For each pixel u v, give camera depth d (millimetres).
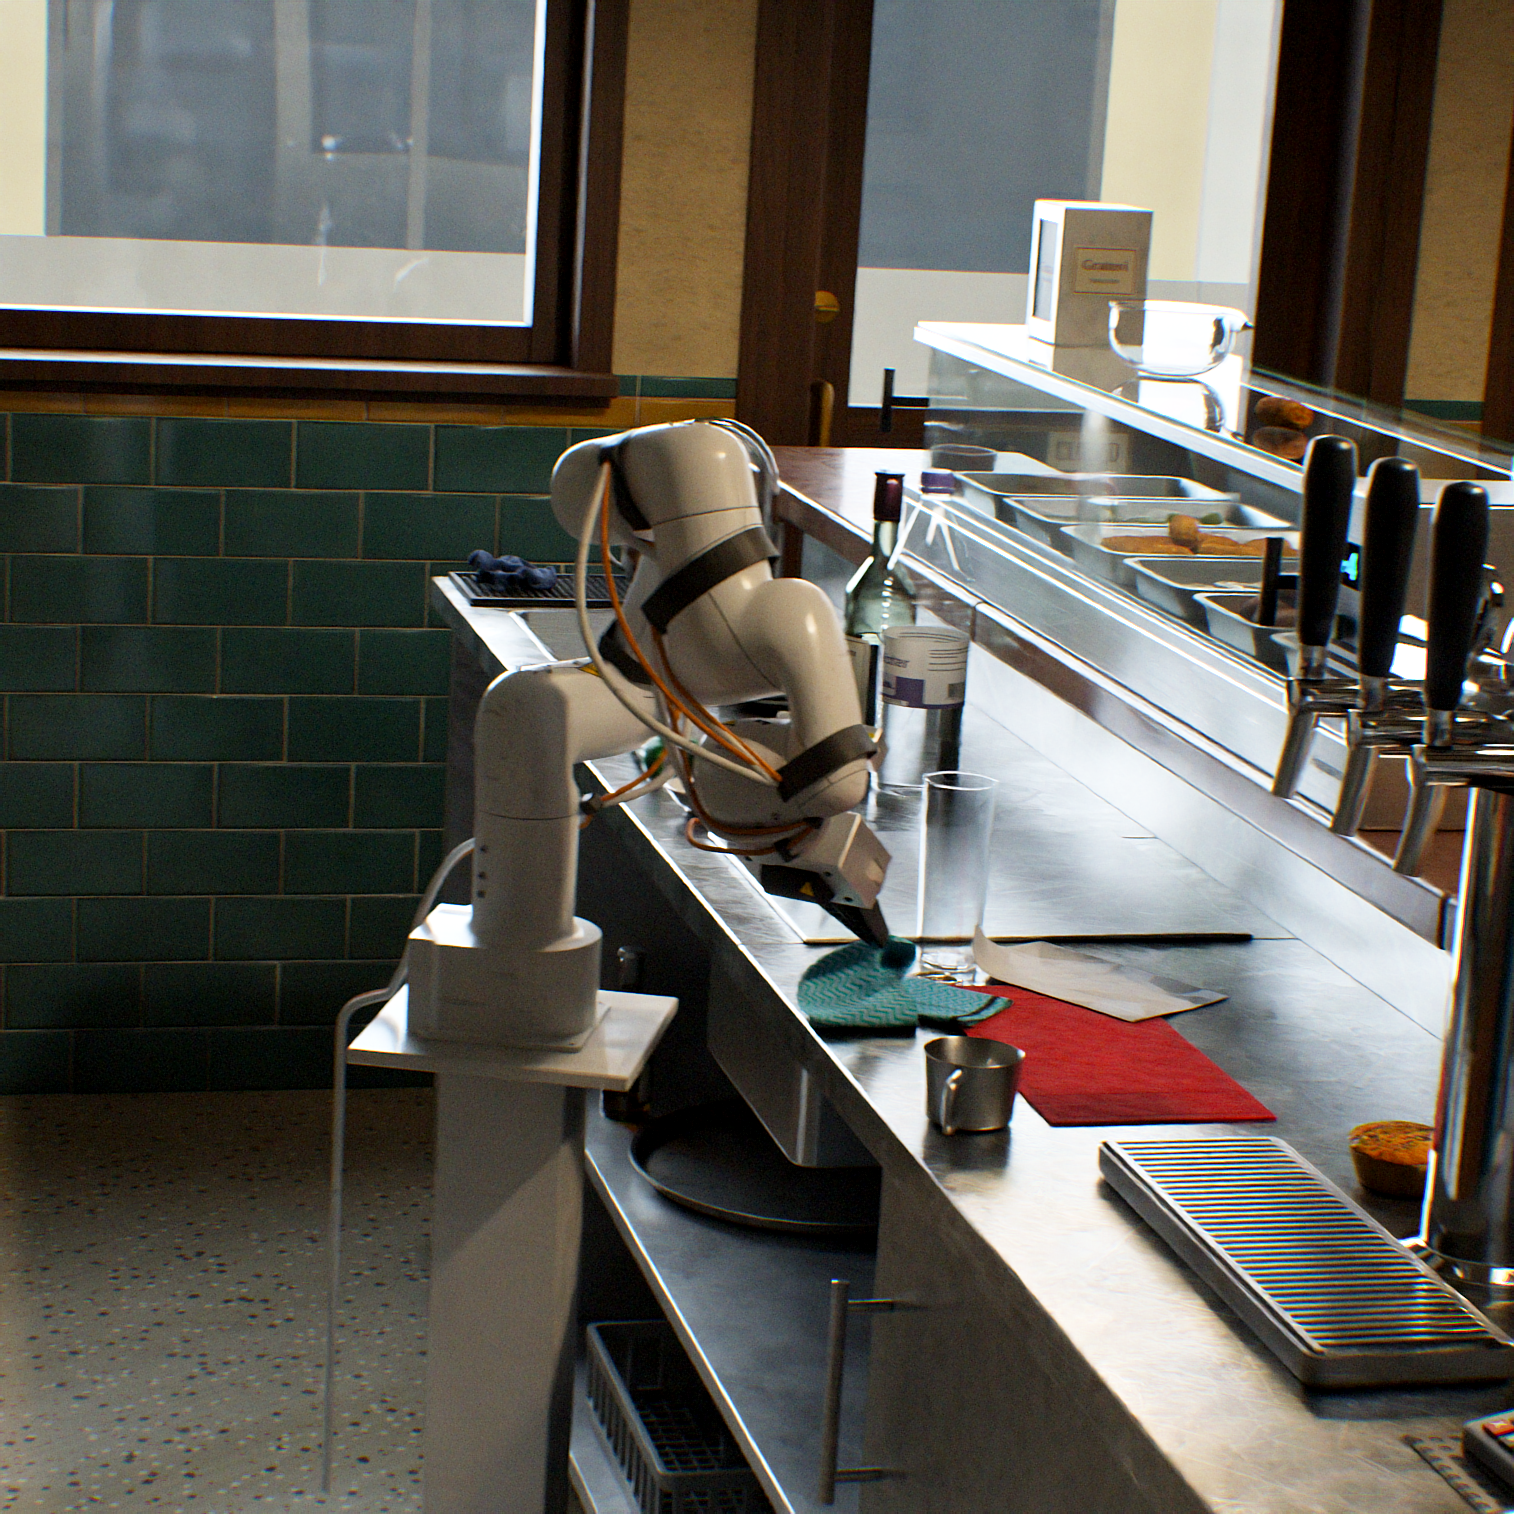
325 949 5184
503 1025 2634
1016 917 2960
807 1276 3353
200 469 4976
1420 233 5338
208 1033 5171
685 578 2462
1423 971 2726
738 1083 3099
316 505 5028
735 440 2480
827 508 4046
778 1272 3359
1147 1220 2243
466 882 4553
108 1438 3966
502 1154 2669
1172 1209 2214
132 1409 4049
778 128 5050
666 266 5070
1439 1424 1955
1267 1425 1940
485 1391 2713
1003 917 2957
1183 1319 2089
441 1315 2705
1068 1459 2070
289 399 4982
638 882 3970
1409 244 5325
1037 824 3324
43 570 4956
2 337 4951
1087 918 2970
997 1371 2204
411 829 5176
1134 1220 2255
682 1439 3727
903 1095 2482
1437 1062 2638
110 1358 4191
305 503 5024
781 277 5102
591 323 5061
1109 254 3532
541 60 5051
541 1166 2666
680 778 2513
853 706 2470
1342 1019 2736
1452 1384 2014
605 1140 3709
